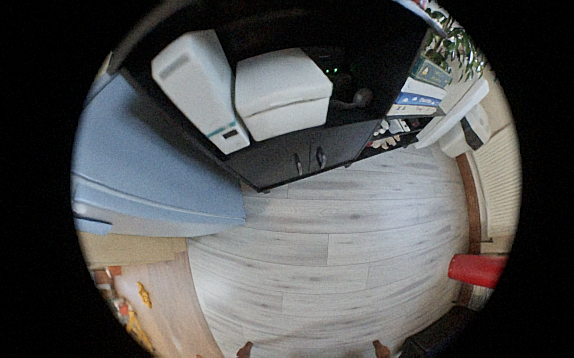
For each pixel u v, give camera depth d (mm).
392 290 456
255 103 208
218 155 302
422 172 692
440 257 440
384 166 736
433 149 749
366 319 403
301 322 451
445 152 709
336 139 398
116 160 67
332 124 327
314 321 448
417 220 589
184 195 273
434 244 496
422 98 233
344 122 328
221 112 192
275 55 239
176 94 110
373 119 329
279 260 608
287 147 364
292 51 242
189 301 472
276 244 640
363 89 284
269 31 234
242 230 675
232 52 269
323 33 268
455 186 599
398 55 140
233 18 143
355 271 549
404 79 173
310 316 466
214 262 608
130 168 103
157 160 187
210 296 514
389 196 669
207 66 116
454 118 315
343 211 671
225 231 676
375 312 414
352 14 139
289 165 479
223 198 501
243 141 293
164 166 211
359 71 309
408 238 562
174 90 102
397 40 109
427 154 738
